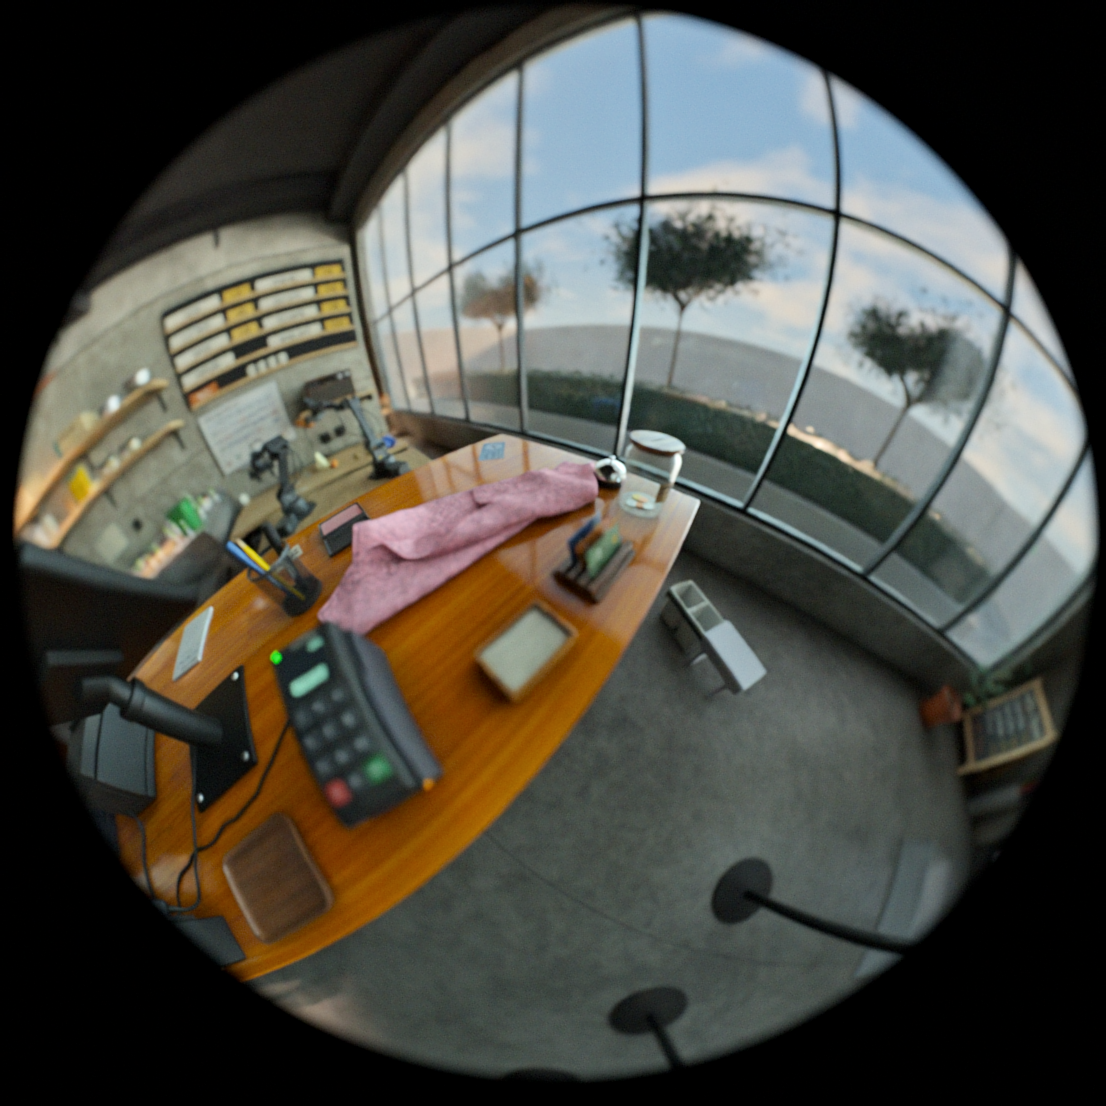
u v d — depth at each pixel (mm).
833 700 748
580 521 428
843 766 463
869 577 838
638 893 331
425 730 180
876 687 685
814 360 625
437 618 277
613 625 277
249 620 223
